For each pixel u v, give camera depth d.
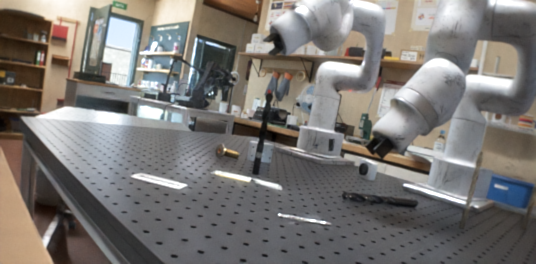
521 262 0.393
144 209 0.364
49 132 0.695
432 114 0.482
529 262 0.397
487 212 0.701
